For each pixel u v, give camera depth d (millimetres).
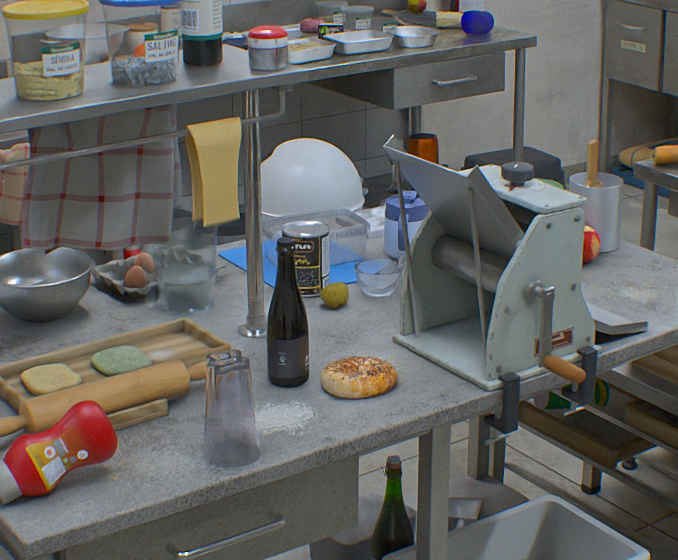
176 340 2349
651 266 2691
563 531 2913
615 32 6033
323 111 5384
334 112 5415
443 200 2214
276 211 4151
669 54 5796
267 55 2142
